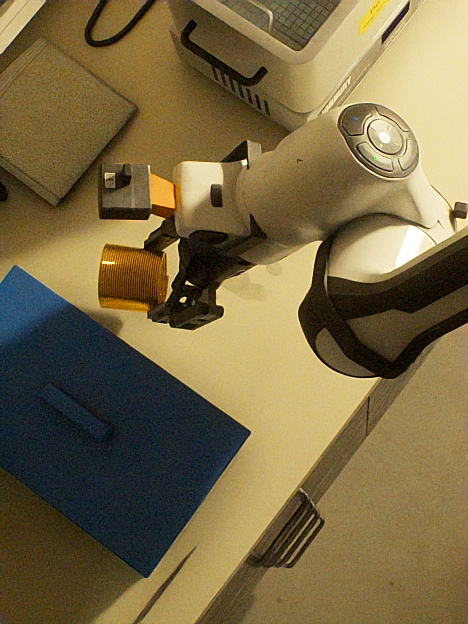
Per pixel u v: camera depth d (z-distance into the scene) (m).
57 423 1.042
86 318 1.064
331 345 0.835
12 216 1.197
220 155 1.186
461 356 2.004
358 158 0.807
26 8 0.738
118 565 1.093
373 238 0.852
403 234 0.855
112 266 1.063
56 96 1.207
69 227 1.186
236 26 1.011
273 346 1.128
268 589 1.945
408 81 1.181
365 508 1.959
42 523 1.112
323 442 1.099
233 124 1.193
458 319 0.786
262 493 1.094
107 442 1.032
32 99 1.208
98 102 1.201
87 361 1.053
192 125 1.198
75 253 1.178
